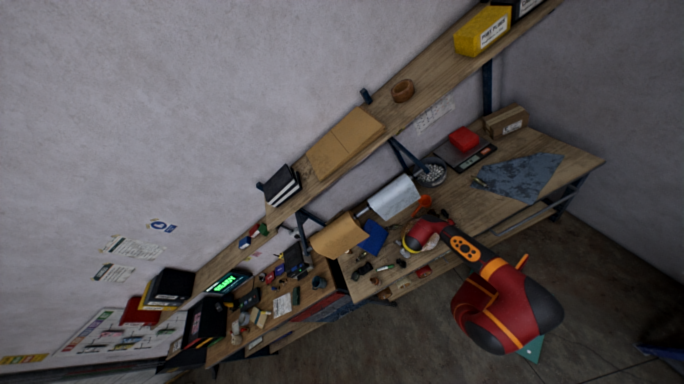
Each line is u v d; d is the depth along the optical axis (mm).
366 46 946
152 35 716
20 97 721
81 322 1723
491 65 1154
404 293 1813
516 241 1697
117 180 1017
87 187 997
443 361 1616
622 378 1155
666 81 724
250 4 737
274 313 1692
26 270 1212
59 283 1358
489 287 849
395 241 1417
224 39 780
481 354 1514
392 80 1068
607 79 860
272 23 791
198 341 1919
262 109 996
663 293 1203
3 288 1250
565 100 1062
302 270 1625
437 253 1230
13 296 1315
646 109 818
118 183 1029
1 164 834
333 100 1074
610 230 1368
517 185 1154
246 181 1256
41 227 1063
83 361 2208
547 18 898
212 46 784
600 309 1304
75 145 866
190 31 738
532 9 752
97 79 749
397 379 1729
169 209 1225
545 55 1003
